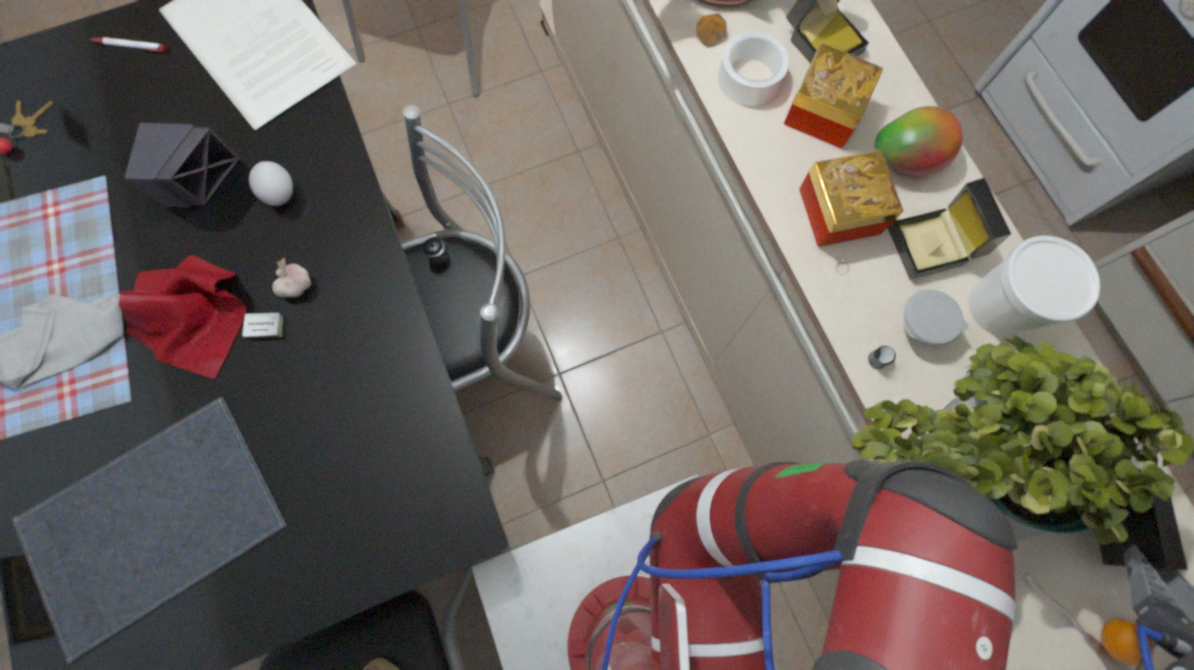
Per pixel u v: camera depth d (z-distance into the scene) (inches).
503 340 54.01
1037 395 28.74
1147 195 78.00
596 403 70.45
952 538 15.93
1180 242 58.92
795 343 44.22
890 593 15.81
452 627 48.38
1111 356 72.29
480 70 82.48
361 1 85.41
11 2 85.03
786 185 39.29
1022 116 76.38
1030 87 71.93
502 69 82.54
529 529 66.70
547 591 43.02
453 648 47.64
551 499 67.56
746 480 24.96
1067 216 76.07
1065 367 30.44
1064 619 32.49
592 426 69.74
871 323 36.84
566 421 69.87
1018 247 33.05
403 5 85.27
